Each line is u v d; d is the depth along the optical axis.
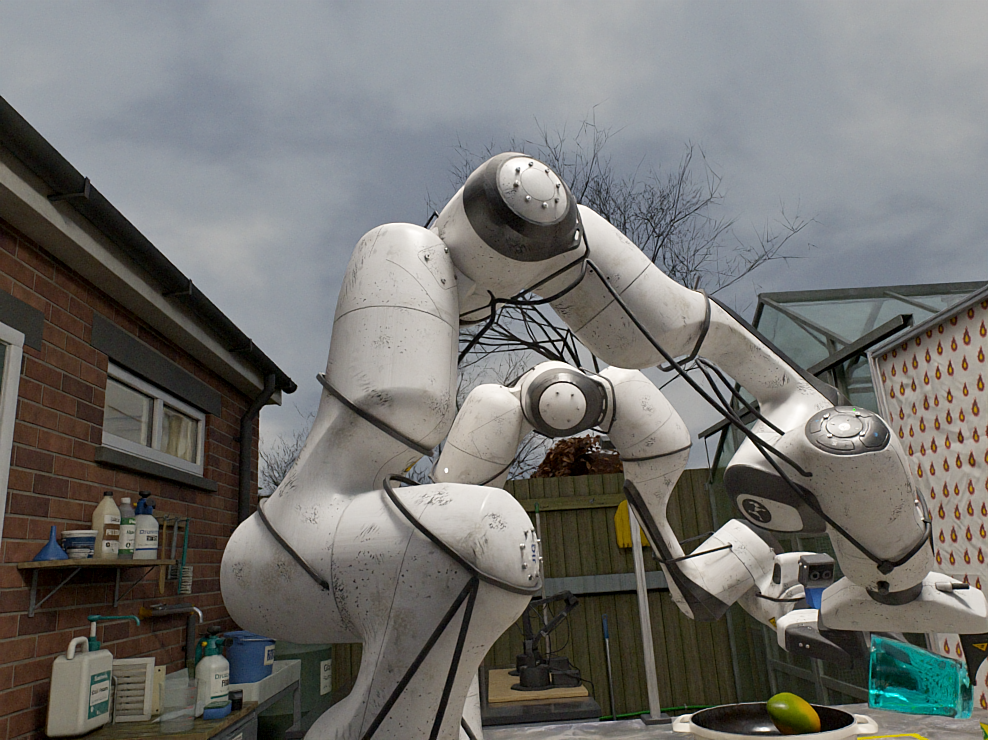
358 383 0.572
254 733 2.706
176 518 3.482
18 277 2.454
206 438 4.158
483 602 0.482
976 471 1.594
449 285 0.644
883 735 1.457
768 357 0.805
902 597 0.748
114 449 2.977
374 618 0.495
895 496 0.676
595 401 1.078
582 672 4.755
